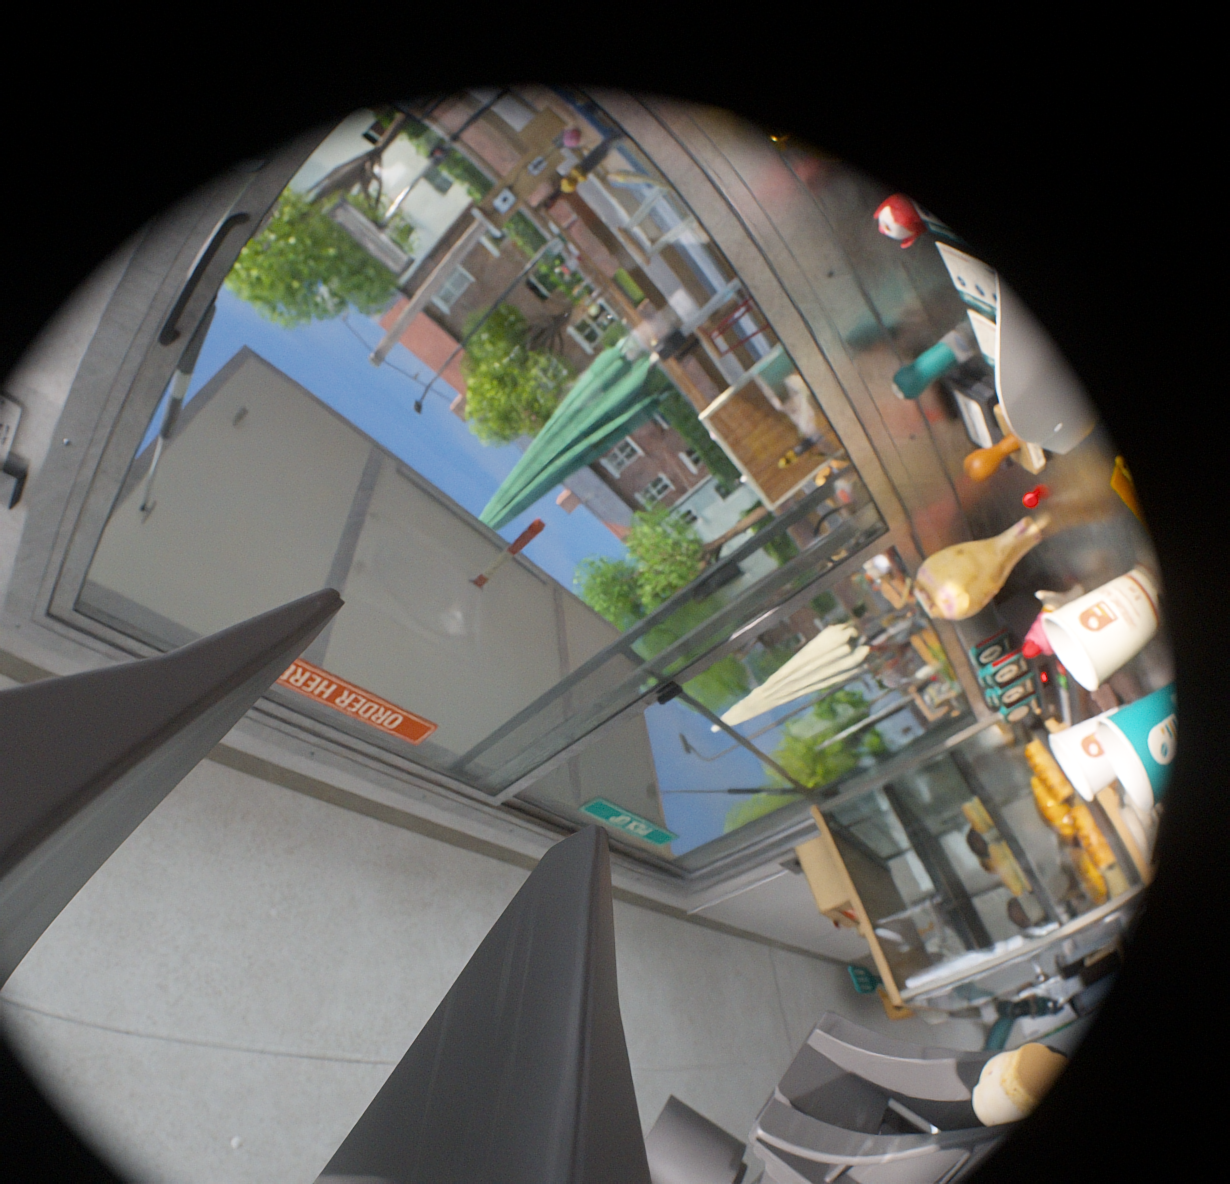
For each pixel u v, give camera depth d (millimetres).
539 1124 57
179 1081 624
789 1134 210
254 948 781
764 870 1437
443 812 1051
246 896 809
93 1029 583
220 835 822
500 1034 72
